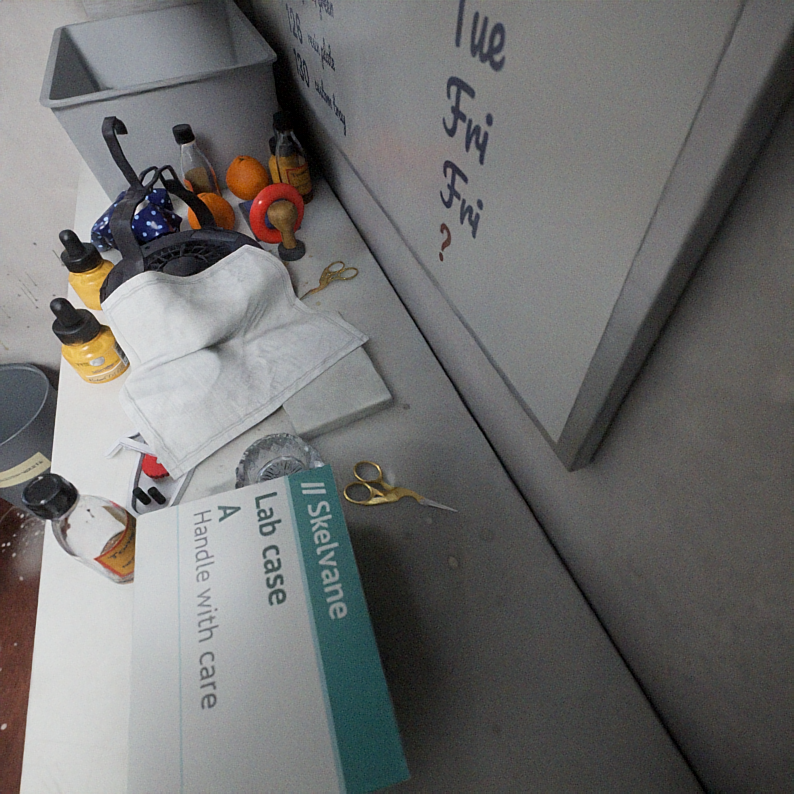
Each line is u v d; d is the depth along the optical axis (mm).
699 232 146
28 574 1287
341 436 411
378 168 412
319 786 210
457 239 304
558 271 213
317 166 728
